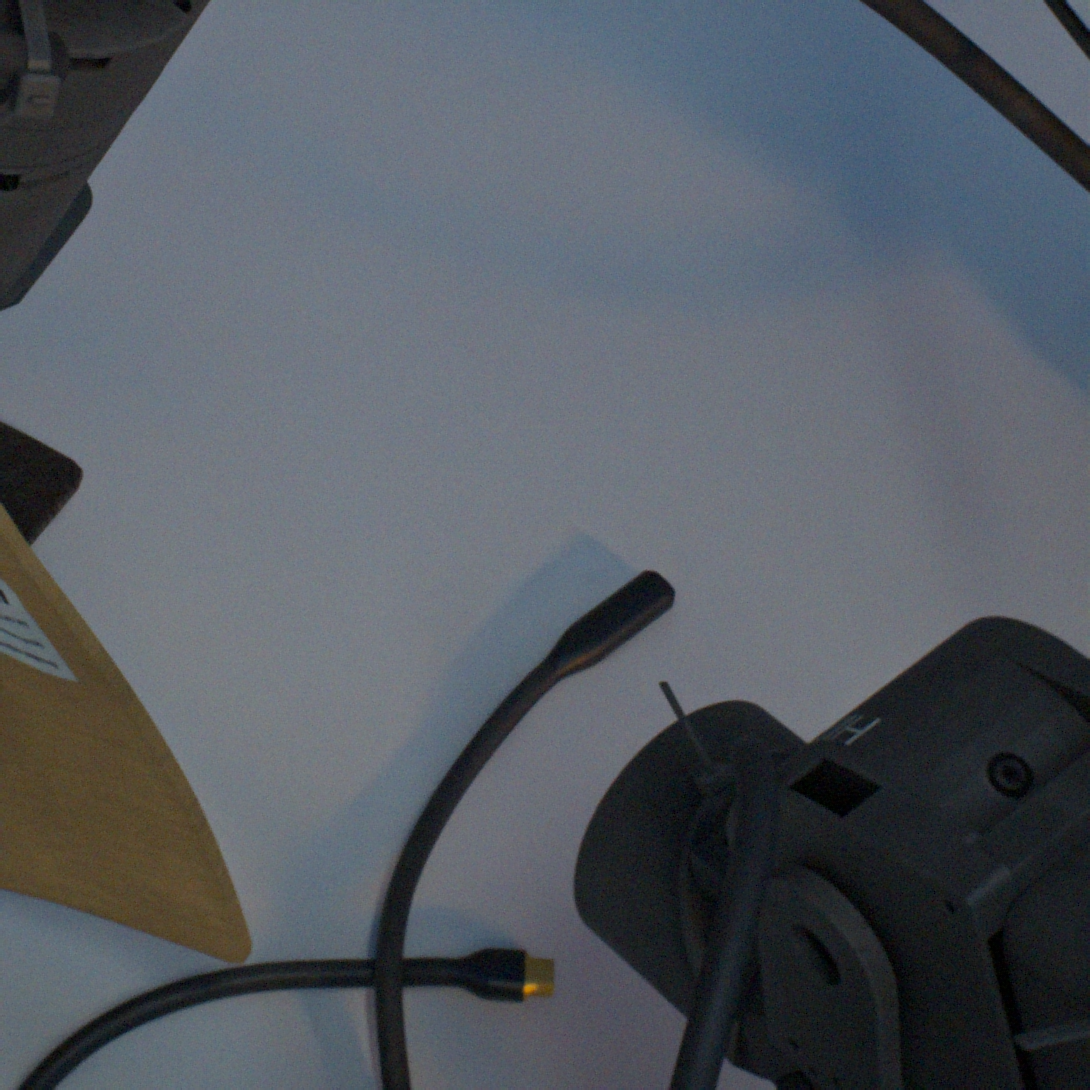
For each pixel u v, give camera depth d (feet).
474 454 2.748
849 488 2.738
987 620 1.646
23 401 2.770
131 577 2.637
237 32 3.123
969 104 3.092
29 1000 2.353
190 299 2.865
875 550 2.690
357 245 2.922
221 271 2.891
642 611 2.592
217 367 2.808
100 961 2.378
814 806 1.527
